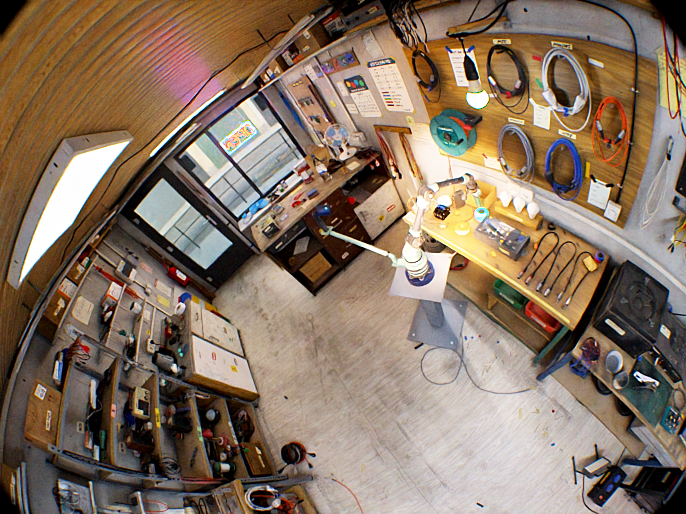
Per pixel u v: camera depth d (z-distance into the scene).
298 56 1.452
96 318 1.474
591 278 0.772
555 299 0.847
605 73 0.285
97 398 0.968
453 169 1.555
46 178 0.295
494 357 1.518
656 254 0.437
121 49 0.229
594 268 0.768
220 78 1.403
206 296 3.861
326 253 3.000
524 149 0.906
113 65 0.255
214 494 0.866
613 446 0.542
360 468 1.448
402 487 1.222
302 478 1.436
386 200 2.568
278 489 1.425
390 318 2.181
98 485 0.487
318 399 2.002
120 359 1.181
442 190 1.634
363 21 0.761
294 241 2.799
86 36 0.108
